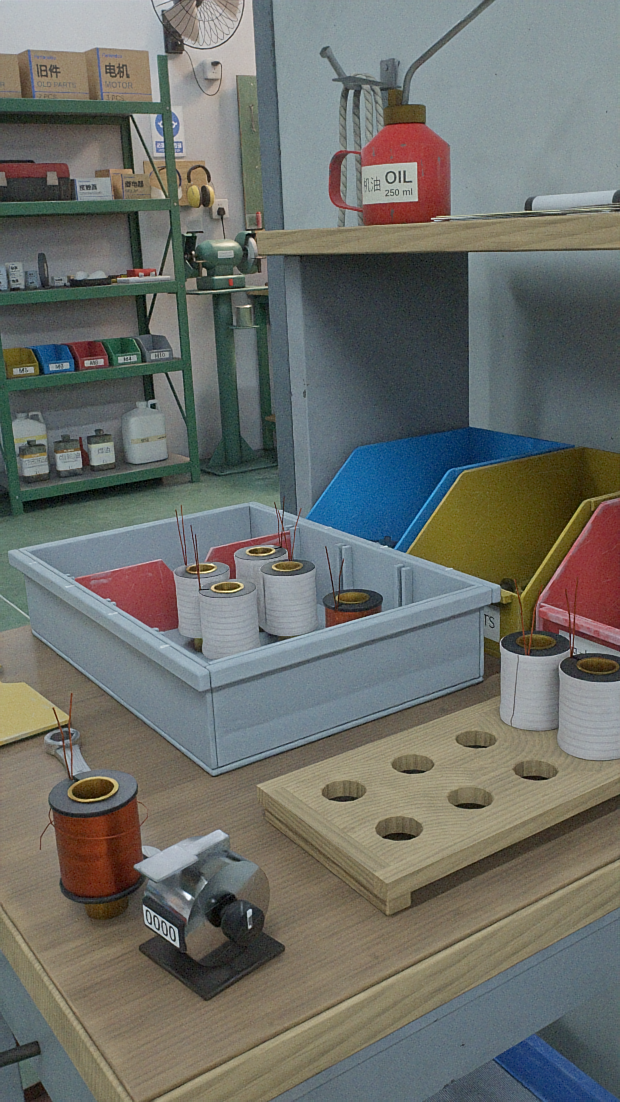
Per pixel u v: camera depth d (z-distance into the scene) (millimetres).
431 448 1005
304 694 636
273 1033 416
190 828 561
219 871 438
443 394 1014
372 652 660
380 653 664
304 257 896
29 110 4128
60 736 662
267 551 819
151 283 4563
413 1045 594
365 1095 580
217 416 5390
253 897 455
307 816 529
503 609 744
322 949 462
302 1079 427
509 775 559
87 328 4909
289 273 910
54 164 4312
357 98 1087
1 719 687
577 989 671
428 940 464
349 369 946
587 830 542
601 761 569
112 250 4896
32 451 4544
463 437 1025
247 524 940
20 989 618
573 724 571
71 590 731
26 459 4537
